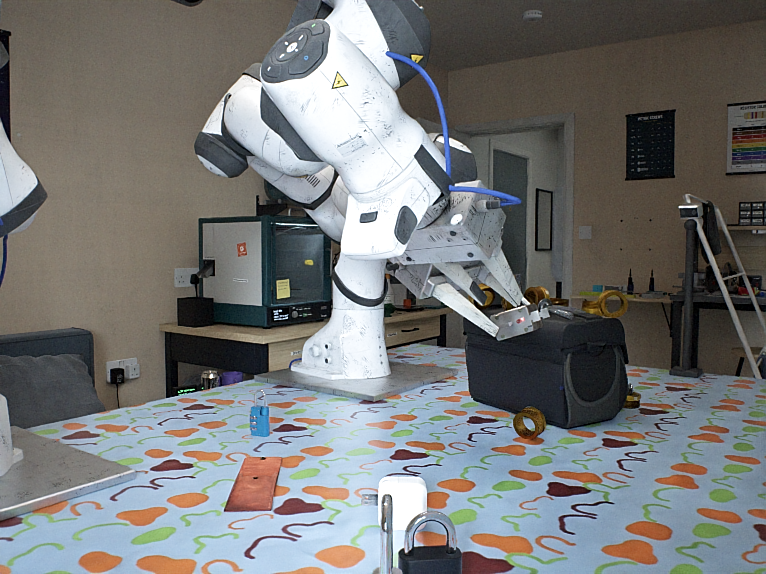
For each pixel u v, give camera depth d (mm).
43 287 2414
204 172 3024
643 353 4136
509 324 711
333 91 498
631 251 4152
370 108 516
